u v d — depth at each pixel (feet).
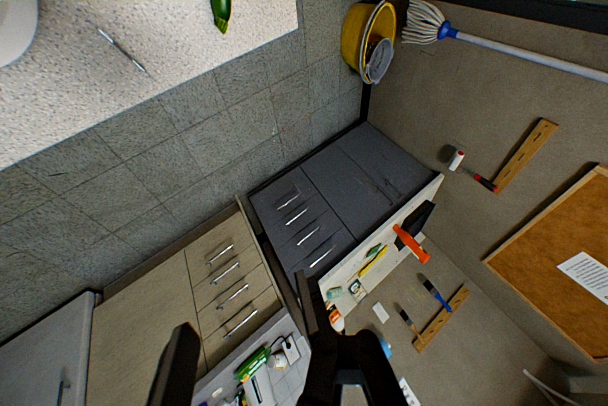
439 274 5.414
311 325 0.332
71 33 0.977
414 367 4.474
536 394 4.023
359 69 4.536
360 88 5.818
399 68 4.618
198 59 1.314
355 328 5.005
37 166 2.901
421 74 4.240
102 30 1.017
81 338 3.686
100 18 1.003
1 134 1.019
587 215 2.932
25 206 3.056
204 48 1.302
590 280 3.185
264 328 3.391
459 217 4.812
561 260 3.407
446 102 4.032
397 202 4.545
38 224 3.261
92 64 1.067
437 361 4.478
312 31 4.138
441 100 4.100
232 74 3.715
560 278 3.520
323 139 6.076
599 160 2.667
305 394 0.264
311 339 0.329
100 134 3.108
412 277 5.460
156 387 0.325
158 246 4.770
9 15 0.836
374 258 4.941
